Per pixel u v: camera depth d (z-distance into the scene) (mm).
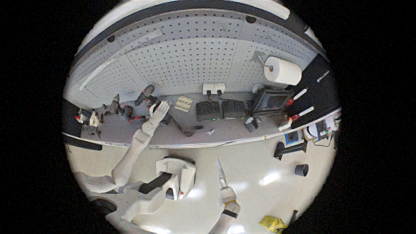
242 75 660
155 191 463
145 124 559
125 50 353
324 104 338
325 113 335
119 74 504
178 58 498
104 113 809
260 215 1088
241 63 549
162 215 1152
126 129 752
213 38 390
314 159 1352
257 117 714
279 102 657
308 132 1384
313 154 1406
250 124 686
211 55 495
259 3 83
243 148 1594
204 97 847
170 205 1247
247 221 1069
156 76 610
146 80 629
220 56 502
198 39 393
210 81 723
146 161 1515
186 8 114
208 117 742
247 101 807
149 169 1468
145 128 545
